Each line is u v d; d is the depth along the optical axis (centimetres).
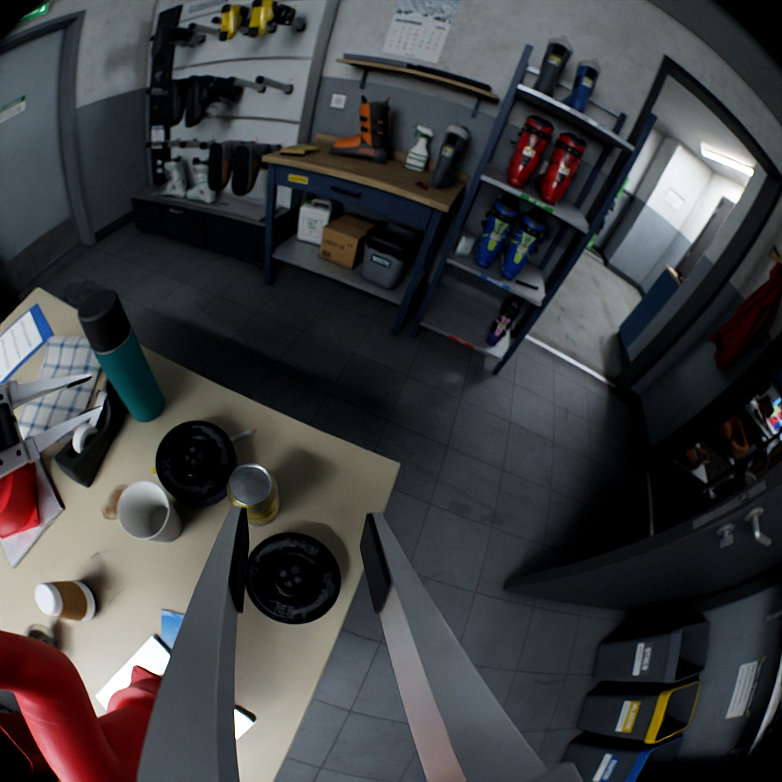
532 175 132.4
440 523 125.3
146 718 15.0
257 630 34.8
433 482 135.7
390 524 121.0
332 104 133.3
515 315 163.0
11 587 20.9
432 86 113.2
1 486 24.1
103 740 6.4
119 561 33.9
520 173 106.5
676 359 164.5
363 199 129.5
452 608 104.6
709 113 83.1
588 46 64.2
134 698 17.6
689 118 122.7
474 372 180.9
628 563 61.9
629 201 340.7
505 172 129.9
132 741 9.7
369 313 190.2
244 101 128.1
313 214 168.7
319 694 76.2
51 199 127.4
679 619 81.5
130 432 46.3
